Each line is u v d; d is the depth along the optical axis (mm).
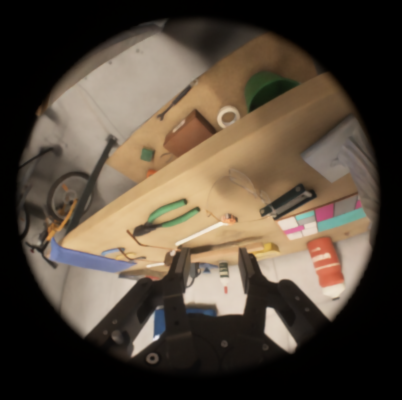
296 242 465
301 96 144
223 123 823
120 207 287
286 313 97
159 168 1107
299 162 197
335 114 141
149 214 300
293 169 208
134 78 818
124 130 1087
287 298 90
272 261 606
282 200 252
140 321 98
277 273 574
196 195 252
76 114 956
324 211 301
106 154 1038
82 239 411
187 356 57
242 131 175
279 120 151
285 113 147
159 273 777
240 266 139
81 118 984
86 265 684
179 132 773
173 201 265
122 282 1129
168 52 723
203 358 62
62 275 1943
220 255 411
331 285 371
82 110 939
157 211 275
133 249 477
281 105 156
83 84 807
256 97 723
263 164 200
